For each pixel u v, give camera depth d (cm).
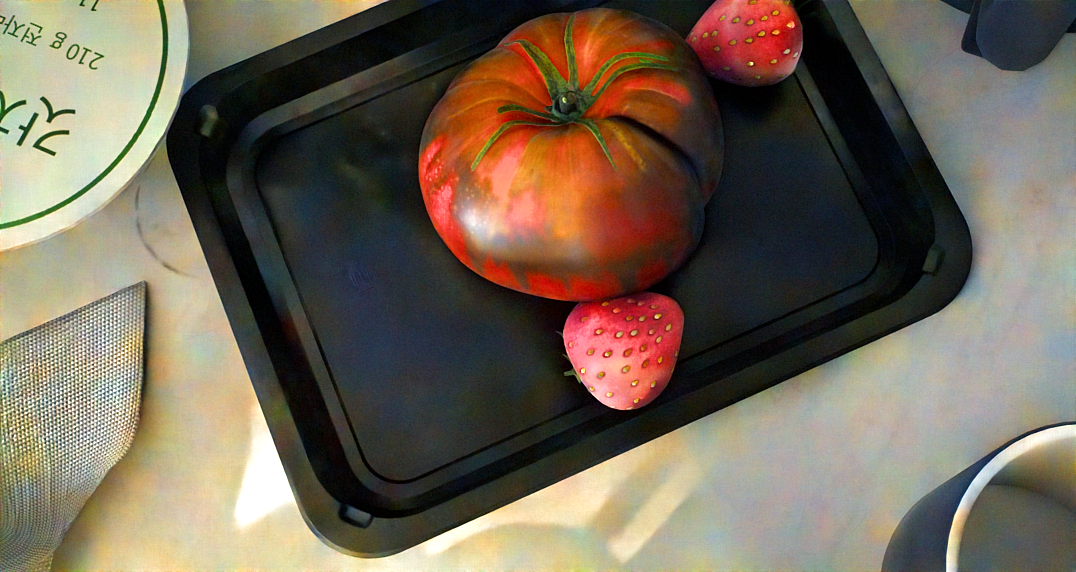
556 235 40.4
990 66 48.5
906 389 45.6
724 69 46.0
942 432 45.2
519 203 40.5
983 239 46.9
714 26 45.6
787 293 46.4
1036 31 36.8
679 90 41.8
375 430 45.6
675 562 44.4
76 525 45.3
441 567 44.6
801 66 48.6
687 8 49.3
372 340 46.4
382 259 47.2
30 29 45.1
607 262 40.7
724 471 45.1
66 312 47.2
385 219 47.6
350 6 49.9
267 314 45.7
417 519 42.7
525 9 49.2
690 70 43.0
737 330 46.1
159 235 47.8
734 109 48.2
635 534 44.6
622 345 42.3
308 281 47.1
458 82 43.6
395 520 42.7
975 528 43.6
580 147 40.1
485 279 46.9
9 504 45.0
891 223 46.9
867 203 47.2
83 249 47.8
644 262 41.1
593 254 40.5
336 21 49.8
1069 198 47.2
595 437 43.2
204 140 46.5
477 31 49.1
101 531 45.2
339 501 43.1
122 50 44.8
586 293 41.9
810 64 48.5
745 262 46.8
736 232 47.0
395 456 45.4
